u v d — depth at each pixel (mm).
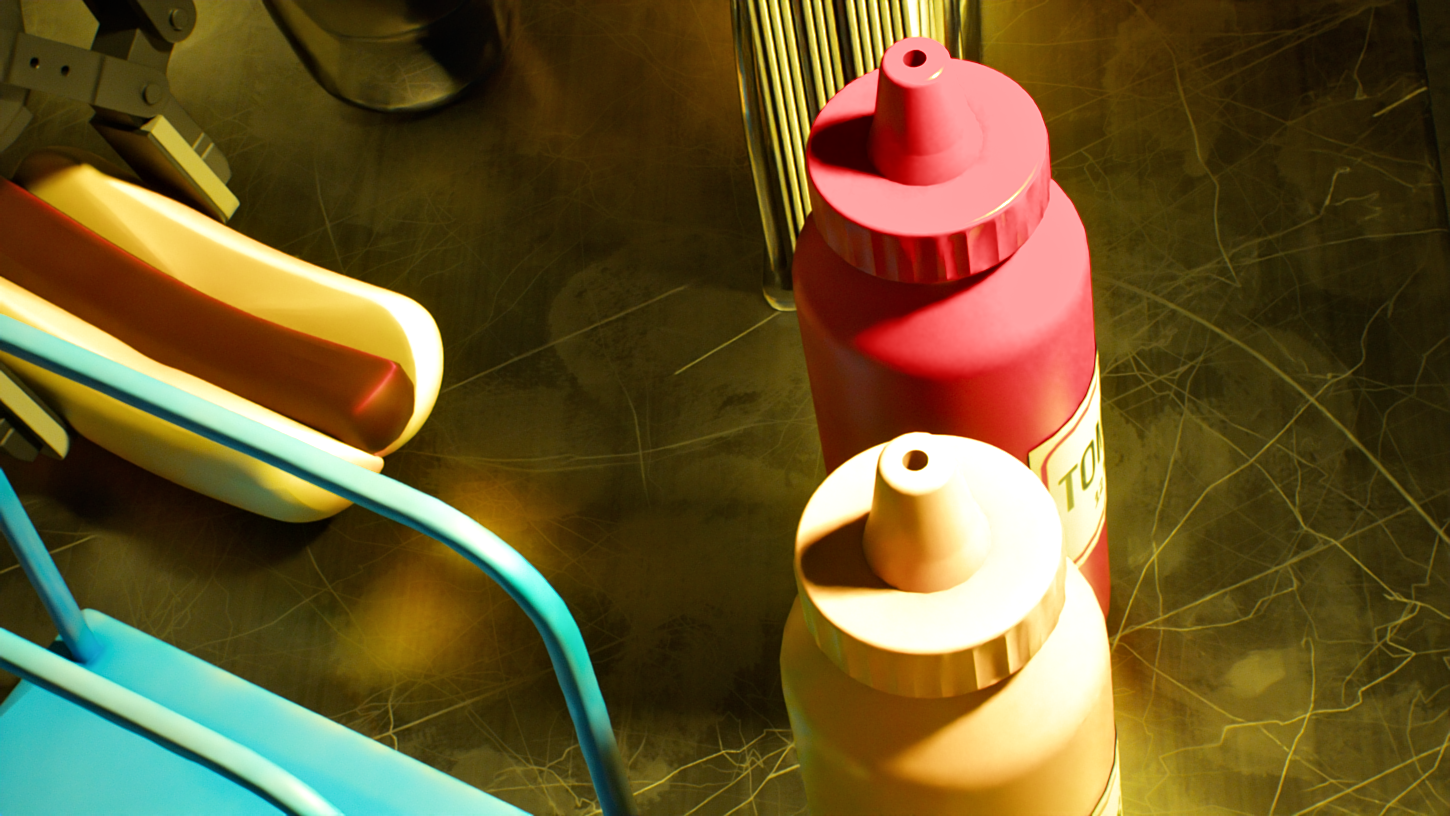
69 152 735
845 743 508
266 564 707
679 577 688
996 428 574
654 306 739
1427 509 670
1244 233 727
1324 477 679
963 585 489
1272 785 633
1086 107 760
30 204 730
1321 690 645
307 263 714
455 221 767
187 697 665
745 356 725
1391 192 728
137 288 715
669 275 745
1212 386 699
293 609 698
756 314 733
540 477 712
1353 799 628
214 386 697
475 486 713
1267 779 634
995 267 554
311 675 686
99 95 697
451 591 695
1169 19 774
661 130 776
